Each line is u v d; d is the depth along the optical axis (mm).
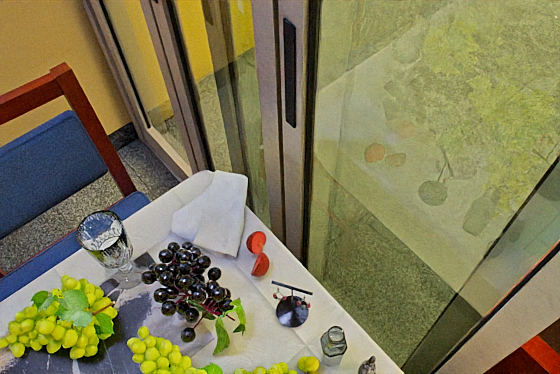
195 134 1413
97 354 875
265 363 867
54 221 1866
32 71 1562
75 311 816
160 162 2002
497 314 715
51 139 1113
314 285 933
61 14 1503
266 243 982
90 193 1928
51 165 1148
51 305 824
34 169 1128
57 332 806
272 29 751
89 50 1648
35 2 1428
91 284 861
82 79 1704
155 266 834
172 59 1195
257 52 832
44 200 1194
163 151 1901
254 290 936
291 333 894
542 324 645
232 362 869
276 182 1119
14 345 855
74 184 1224
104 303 860
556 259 555
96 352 846
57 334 805
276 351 878
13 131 1657
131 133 2019
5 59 1479
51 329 794
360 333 886
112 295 930
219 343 854
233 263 964
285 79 800
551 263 565
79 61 1650
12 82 1541
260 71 864
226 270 957
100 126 1185
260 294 932
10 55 1481
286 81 802
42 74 1591
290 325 896
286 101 842
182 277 797
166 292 805
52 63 1589
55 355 874
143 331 804
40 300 816
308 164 964
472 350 840
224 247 954
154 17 1135
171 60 1205
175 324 901
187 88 1262
